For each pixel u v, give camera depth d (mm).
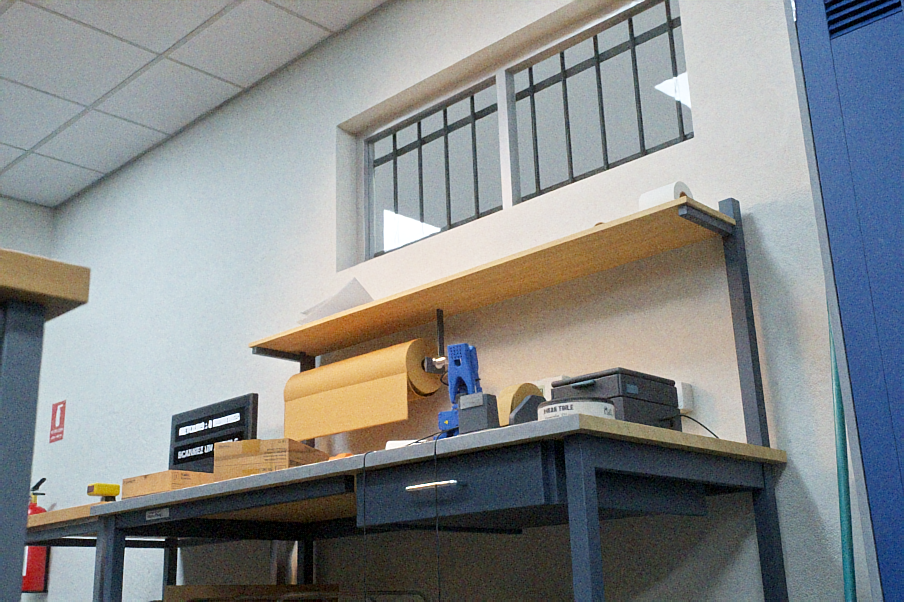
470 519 2266
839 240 1871
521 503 1928
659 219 2475
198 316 4336
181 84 4338
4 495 964
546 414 1962
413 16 3695
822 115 1942
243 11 3832
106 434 4702
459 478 2052
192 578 3997
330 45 4030
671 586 2535
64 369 5133
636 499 2083
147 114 4584
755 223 2564
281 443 2620
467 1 3501
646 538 2611
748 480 2290
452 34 3524
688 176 2731
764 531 2318
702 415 2566
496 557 2945
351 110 3850
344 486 2301
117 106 4503
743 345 2449
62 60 4121
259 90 4338
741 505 2446
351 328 3324
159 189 4794
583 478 1841
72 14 3813
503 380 3055
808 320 2417
